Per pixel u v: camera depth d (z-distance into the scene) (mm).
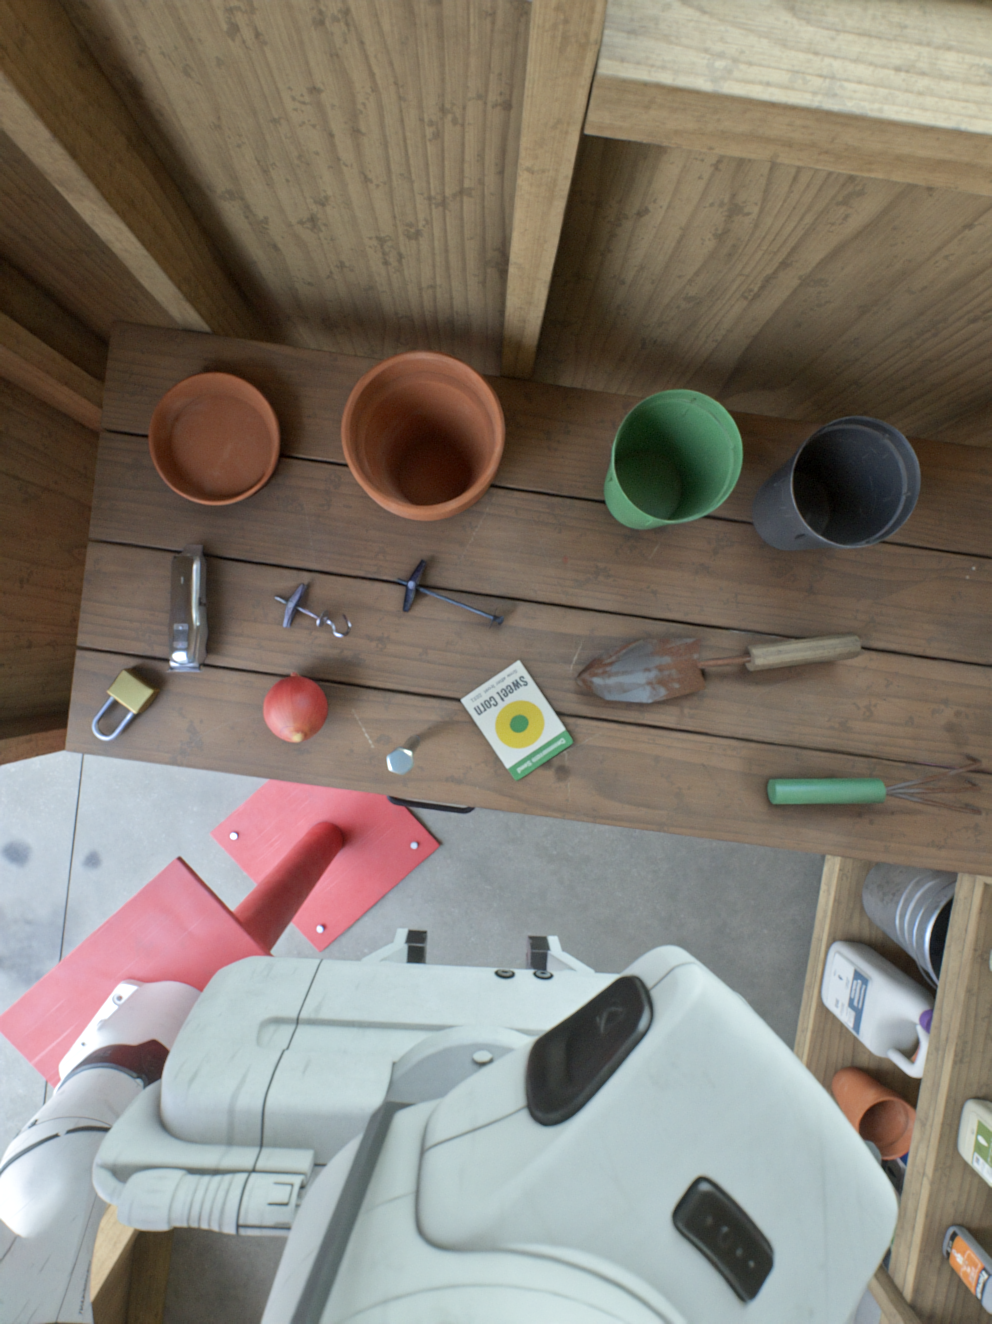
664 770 703
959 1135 1096
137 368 677
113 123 478
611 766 702
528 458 686
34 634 932
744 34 324
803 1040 1529
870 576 695
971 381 717
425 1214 99
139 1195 141
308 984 209
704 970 117
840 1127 112
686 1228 99
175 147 527
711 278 600
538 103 345
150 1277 1599
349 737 698
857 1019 1356
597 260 597
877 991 1311
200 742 697
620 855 1601
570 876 1602
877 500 619
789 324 656
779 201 495
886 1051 1312
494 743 695
